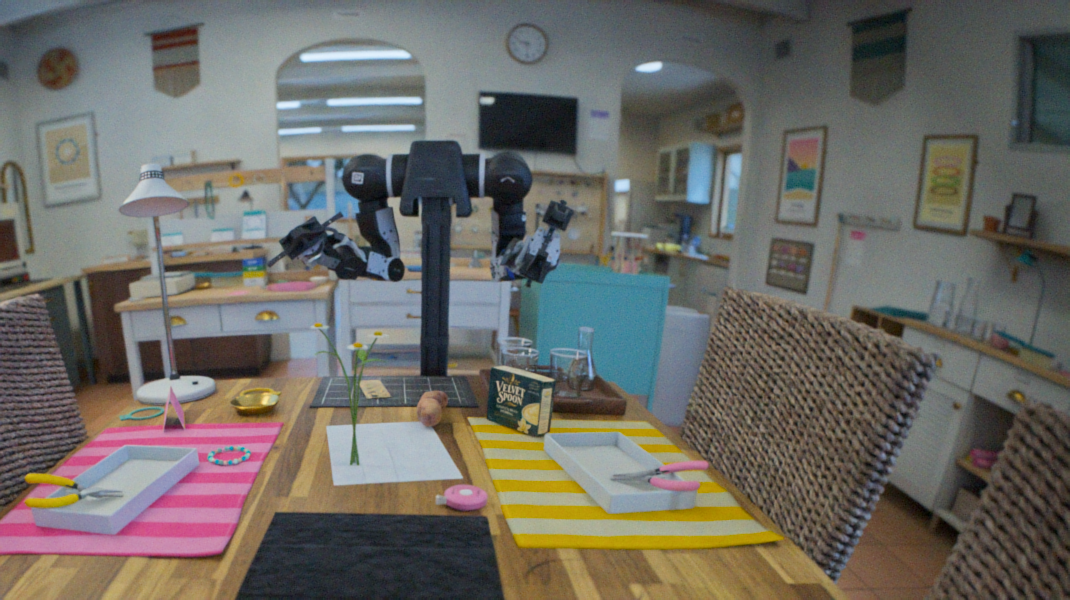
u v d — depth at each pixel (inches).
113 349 165.65
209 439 36.90
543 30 135.03
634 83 200.34
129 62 142.22
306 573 23.06
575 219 161.54
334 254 48.47
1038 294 65.02
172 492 30.13
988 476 70.81
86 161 156.68
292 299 90.76
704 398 36.17
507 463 32.50
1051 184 56.18
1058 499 12.28
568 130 147.38
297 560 23.90
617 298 89.52
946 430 78.44
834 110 108.16
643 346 93.09
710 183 219.31
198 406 43.51
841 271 119.53
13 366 32.72
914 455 86.86
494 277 52.62
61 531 26.74
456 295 90.41
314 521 26.75
